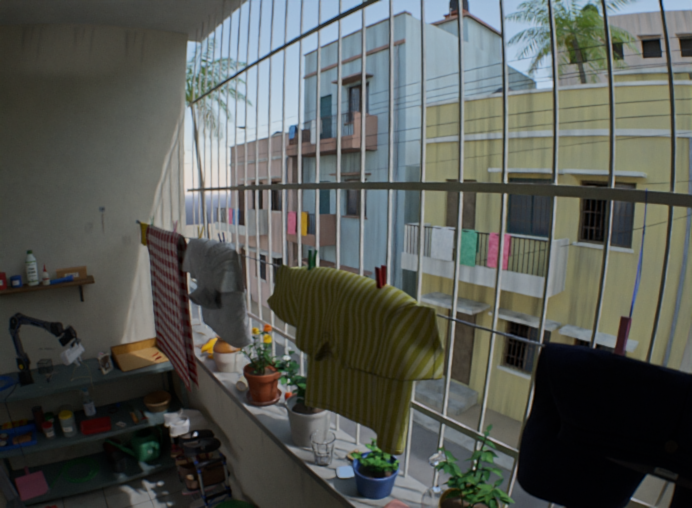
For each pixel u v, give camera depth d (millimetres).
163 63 2377
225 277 1141
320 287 787
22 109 1843
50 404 2185
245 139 1860
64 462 2211
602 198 686
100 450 2440
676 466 307
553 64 721
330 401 833
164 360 2411
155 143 2458
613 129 650
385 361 627
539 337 831
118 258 2417
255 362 1781
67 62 1963
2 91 1727
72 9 1728
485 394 958
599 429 380
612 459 372
